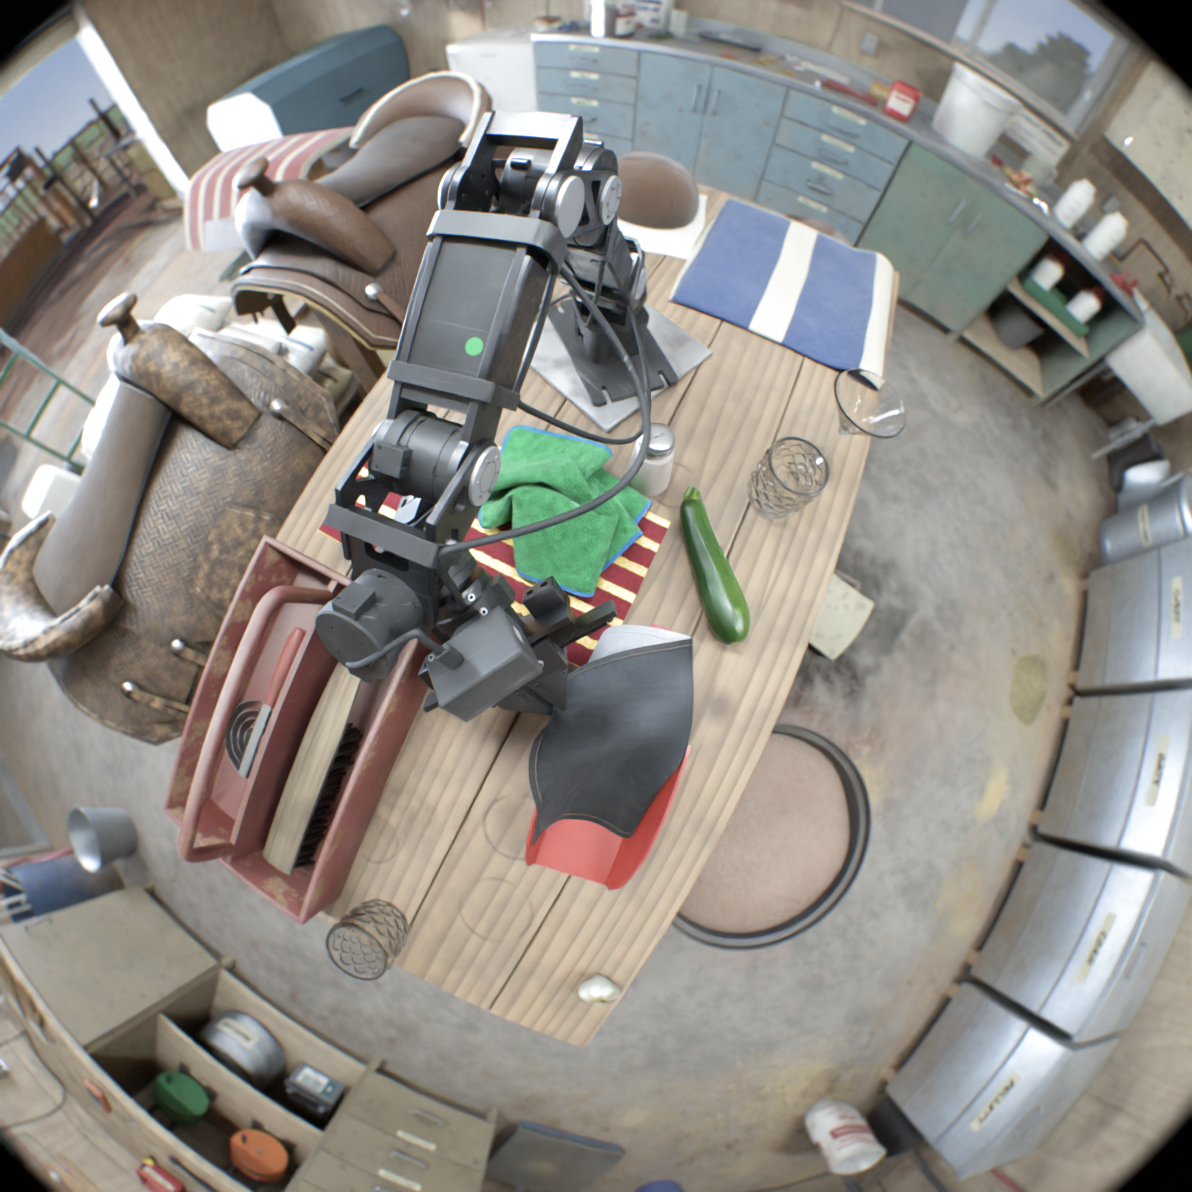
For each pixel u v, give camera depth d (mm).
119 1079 417
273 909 1233
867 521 1487
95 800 1276
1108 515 1515
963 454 1550
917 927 1202
